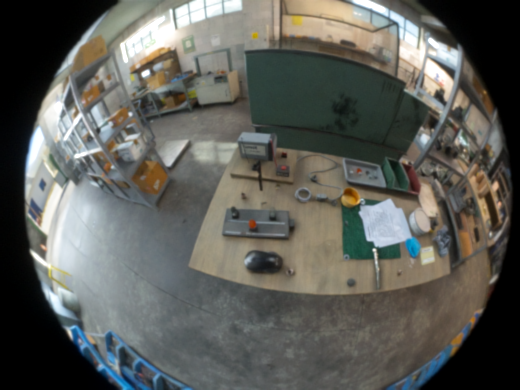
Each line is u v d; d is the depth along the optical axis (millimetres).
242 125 2460
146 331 744
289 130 923
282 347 809
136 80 2610
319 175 621
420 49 848
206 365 656
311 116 801
